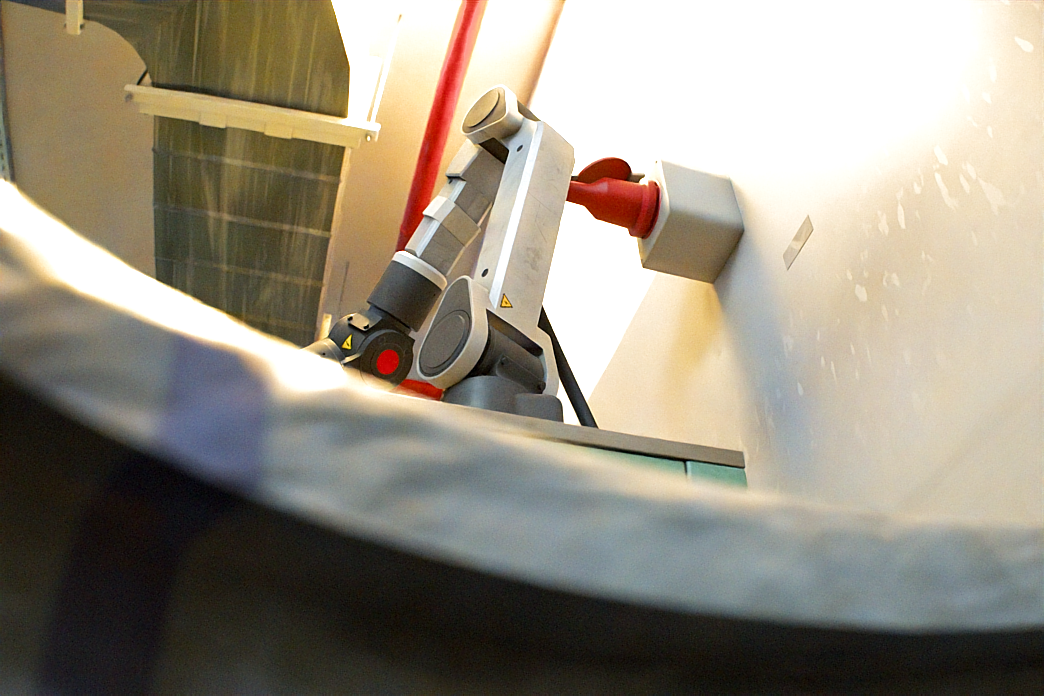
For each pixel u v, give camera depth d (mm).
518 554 112
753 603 124
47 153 2404
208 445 96
